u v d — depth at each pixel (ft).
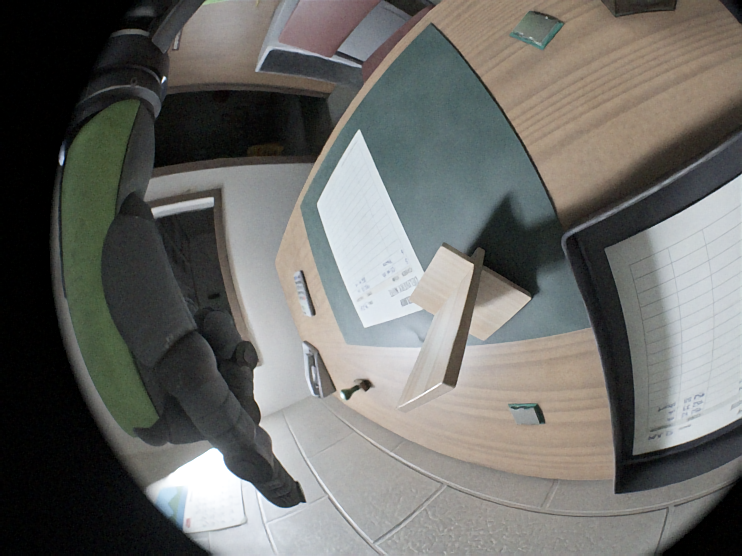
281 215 3.696
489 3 0.468
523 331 0.649
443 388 0.309
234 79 3.102
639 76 0.296
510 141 0.573
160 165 8.227
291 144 8.607
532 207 0.574
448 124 0.686
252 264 3.022
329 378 2.311
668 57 0.208
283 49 1.785
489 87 0.574
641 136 0.349
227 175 2.977
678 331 0.314
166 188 1.899
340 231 1.259
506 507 0.538
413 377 0.472
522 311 0.642
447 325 0.486
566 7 0.332
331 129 5.870
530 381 0.658
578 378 0.543
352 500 0.737
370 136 0.948
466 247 0.734
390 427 1.553
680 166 0.258
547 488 0.565
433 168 0.760
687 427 0.211
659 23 0.168
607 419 0.464
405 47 0.732
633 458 0.343
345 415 2.070
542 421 0.632
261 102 10.481
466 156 0.671
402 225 0.908
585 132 0.443
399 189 0.883
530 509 0.468
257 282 2.998
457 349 0.361
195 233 19.861
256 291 2.935
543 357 0.619
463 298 0.497
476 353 0.792
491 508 0.562
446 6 0.563
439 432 1.083
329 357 2.070
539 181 0.547
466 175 0.685
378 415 1.636
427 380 0.366
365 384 1.524
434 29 0.621
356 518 0.563
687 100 0.222
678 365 0.301
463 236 0.734
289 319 3.198
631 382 0.412
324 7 1.162
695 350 0.267
